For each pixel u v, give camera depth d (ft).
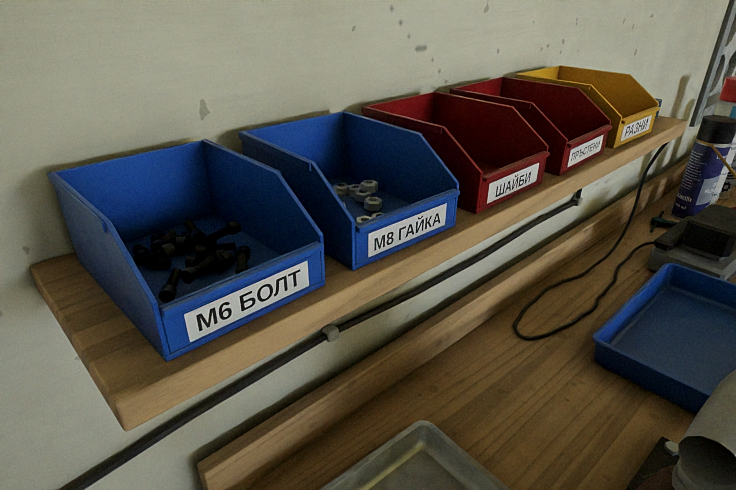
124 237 1.156
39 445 1.270
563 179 1.572
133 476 1.511
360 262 1.088
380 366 2.038
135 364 0.819
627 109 2.085
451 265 2.355
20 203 1.049
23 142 1.014
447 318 2.285
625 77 2.051
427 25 1.679
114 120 1.116
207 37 1.191
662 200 3.982
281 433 1.751
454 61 1.841
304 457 1.847
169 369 0.809
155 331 0.803
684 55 3.516
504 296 2.627
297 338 0.966
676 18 3.168
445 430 1.959
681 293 2.795
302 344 1.826
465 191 1.337
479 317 2.511
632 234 3.455
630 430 1.962
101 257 0.916
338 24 1.433
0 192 1.017
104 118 1.100
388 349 2.087
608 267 3.062
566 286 2.873
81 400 1.305
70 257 1.129
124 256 0.789
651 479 1.531
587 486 1.746
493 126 1.594
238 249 1.051
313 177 1.079
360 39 1.507
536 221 2.754
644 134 2.015
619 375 2.221
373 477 1.751
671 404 2.082
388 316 2.146
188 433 1.601
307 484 1.749
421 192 1.318
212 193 1.267
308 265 0.974
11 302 1.105
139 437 1.475
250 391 1.727
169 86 1.171
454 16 1.754
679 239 2.945
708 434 1.054
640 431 1.958
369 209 1.299
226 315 0.873
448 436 1.933
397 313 2.185
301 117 1.461
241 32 1.244
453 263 2.361
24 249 1.085
